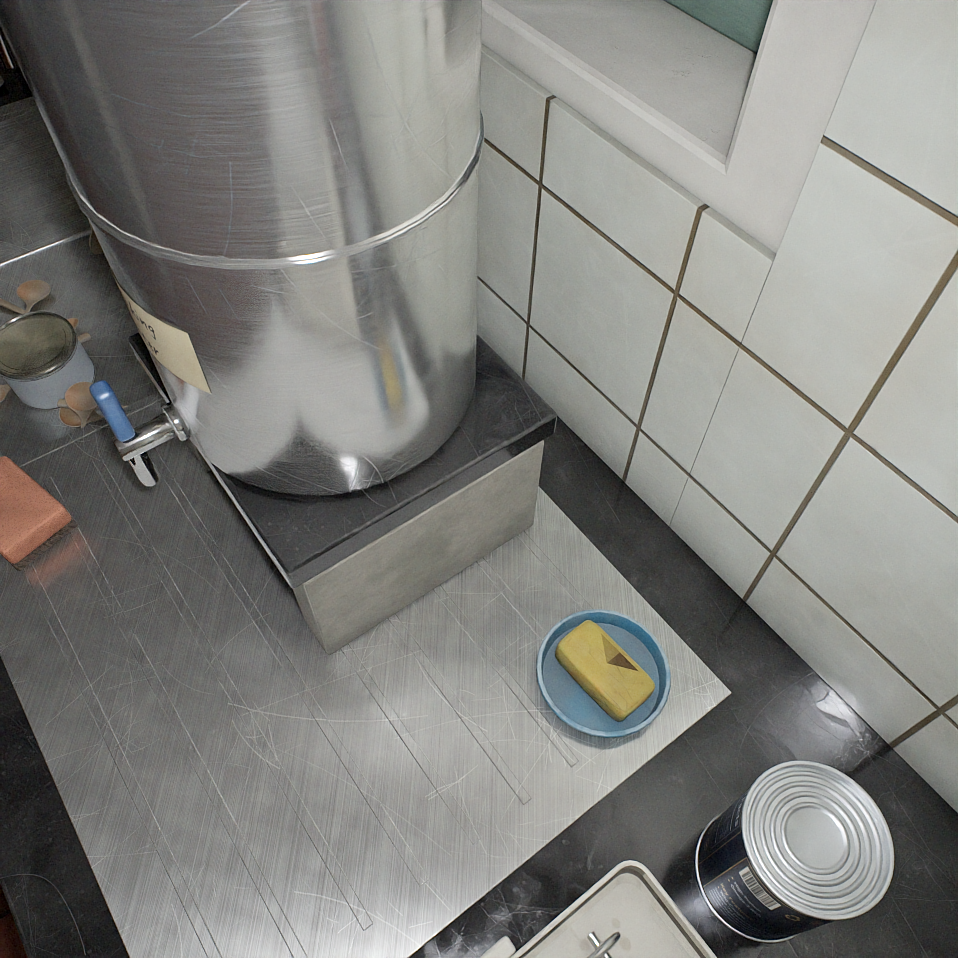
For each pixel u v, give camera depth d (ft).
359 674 2.116
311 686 2.101
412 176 1.280
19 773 1.976
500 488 2.078
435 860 1.871
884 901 1.839
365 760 1.996
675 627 2.213
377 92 1.132
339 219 1.255
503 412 1.990
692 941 1.763
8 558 2.223
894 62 1.211
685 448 2.132
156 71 1.035
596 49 1.840
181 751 2.003
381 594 2.079
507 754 2.008
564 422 2.610
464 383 1.862
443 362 1.693
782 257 1.562
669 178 1.734
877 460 1.615
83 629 2.183
